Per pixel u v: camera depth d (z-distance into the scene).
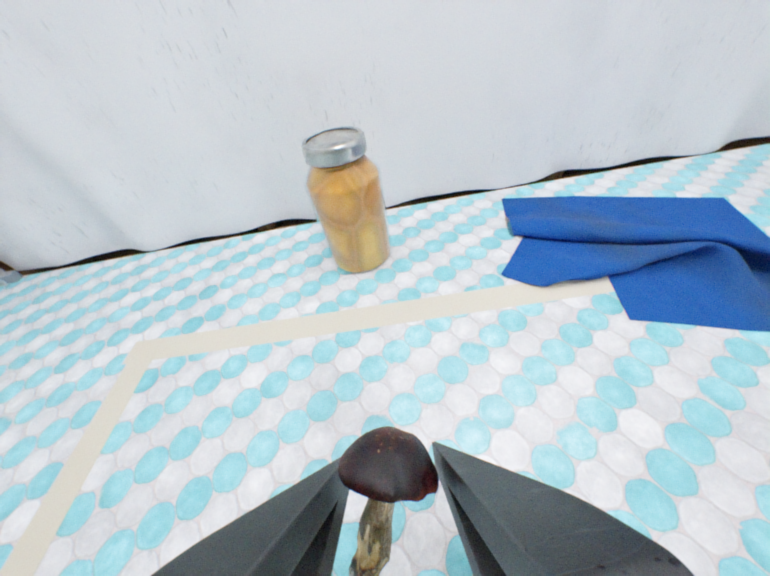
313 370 0.288
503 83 0.373
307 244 0.449
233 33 0.309
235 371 0.300
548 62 0.358
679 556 0.164
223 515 0.211
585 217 0.385
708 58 0.384
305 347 0.309
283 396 0.272
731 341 0.249
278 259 0.431
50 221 0.460
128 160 0.399
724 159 0.458
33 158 0.384
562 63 0.361
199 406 0.277
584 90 0.406
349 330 0.317
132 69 0.321
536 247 0.369
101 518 0.219
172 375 0.307
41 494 0.238
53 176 0.405
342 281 0.376
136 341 0.351
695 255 0.308
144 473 0.239
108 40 0.300
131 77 0.326
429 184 0.486
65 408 0.296
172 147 0.388
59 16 0.284
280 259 0.430
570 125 0.441
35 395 0.313
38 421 0.289
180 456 0.245
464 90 0.382
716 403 0.217
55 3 0.276
